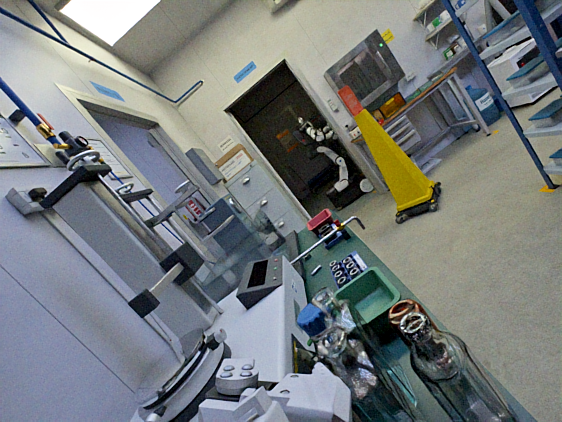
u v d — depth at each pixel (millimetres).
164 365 506
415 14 3167
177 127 2822
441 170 2952
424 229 2217
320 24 3170
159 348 860
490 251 1573
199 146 3114
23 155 887
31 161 900
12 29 1334
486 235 1700
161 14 2581
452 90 3087
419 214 2474
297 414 108
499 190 1989
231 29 3163
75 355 645
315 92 3309
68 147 1014
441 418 330
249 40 3189
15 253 677
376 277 606
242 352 506
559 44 1385
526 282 1276
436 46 3207
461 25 1463
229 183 2880
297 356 454
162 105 2882
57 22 1885
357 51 3049
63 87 1385
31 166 887
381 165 2433
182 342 549
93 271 836
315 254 1056
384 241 2489
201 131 3376
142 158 3427
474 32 3215
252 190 2899
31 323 611
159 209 1184
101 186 708
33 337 597
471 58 3270
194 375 449
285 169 7233
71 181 647
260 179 2878
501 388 316
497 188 2025
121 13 2229
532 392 937
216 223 1291
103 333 737
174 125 2772
